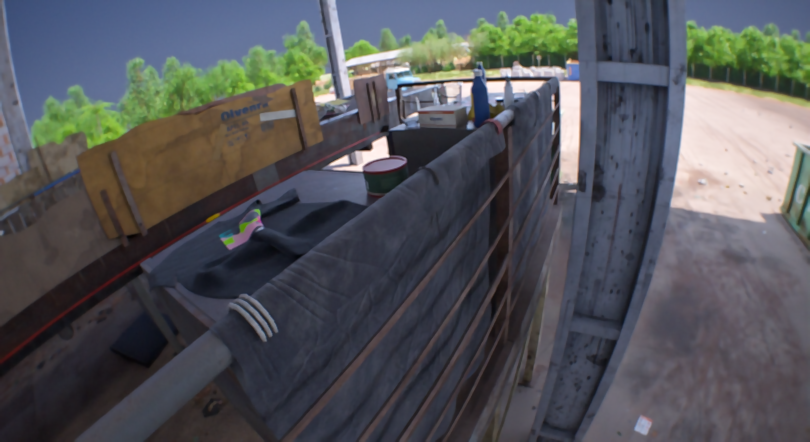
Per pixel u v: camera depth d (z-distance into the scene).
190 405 1.268
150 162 1.312
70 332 1.026
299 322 0.362
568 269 1.570
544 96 1.549
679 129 1.005
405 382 0.606
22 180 3.422
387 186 0.697
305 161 2.228
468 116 1.322
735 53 27.048
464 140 0.762
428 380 0.864
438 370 0.901
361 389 0.578
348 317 0.528
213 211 1.684
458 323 0.996
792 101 19.636
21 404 1.058
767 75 24.774
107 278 1.183
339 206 0.682
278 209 0.726
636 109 1.150
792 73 21.113
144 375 1.429
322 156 2.359
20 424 0.925
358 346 0.566
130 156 1.217
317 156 2.317
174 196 1.451
